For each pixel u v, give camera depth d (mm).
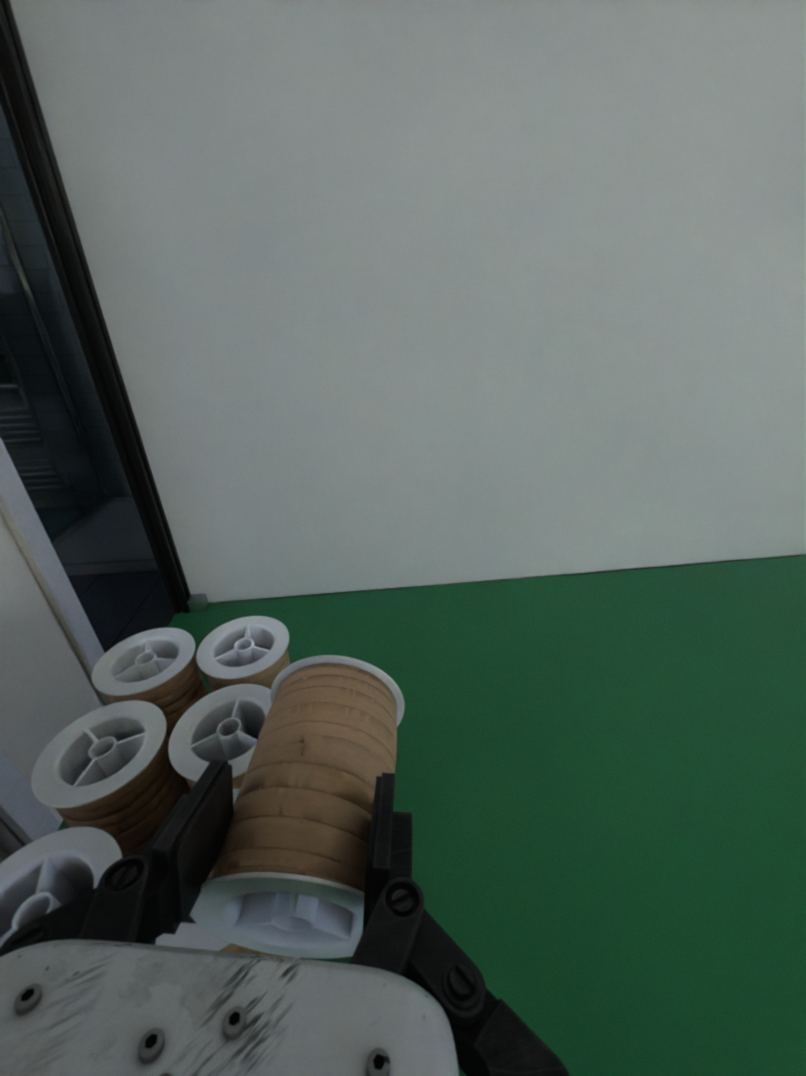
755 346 482
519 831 308
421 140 354
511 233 396
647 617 526
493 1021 92
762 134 381
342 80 329
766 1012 223
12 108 299
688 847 297
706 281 440
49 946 83
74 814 242
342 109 337
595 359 466
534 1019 223
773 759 355
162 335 399
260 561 537
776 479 581
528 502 546
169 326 397
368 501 515
